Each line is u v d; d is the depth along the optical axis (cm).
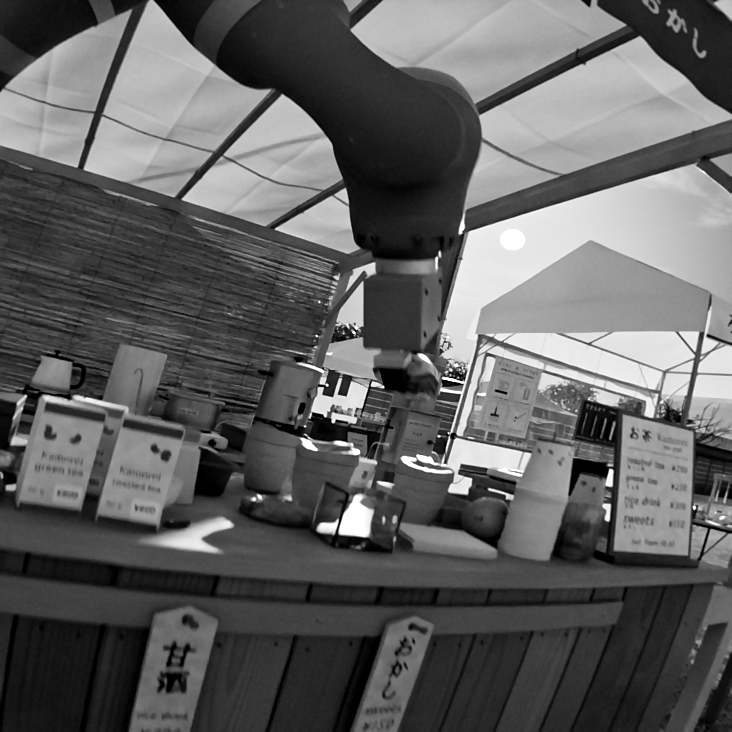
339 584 63.2
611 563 91.6
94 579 52.5
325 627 62.8
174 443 59.4
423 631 64.7
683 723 104.0
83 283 258.5
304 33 46.0
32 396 210.2
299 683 62.6
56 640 50.4
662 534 99.2
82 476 56.2
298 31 46.1
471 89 161.5
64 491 55.2
